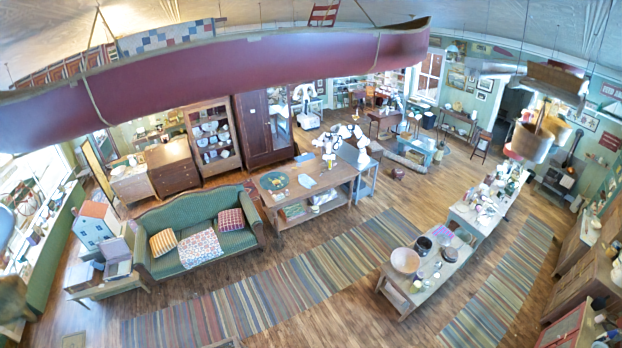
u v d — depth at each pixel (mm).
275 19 4672
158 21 1983
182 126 5568
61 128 680
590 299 976
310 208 3477
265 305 2432
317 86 7546
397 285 1950
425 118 6247
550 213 3008
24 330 1460
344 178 3238
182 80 794
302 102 6302
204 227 2945
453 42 4570
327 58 1028
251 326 2205
